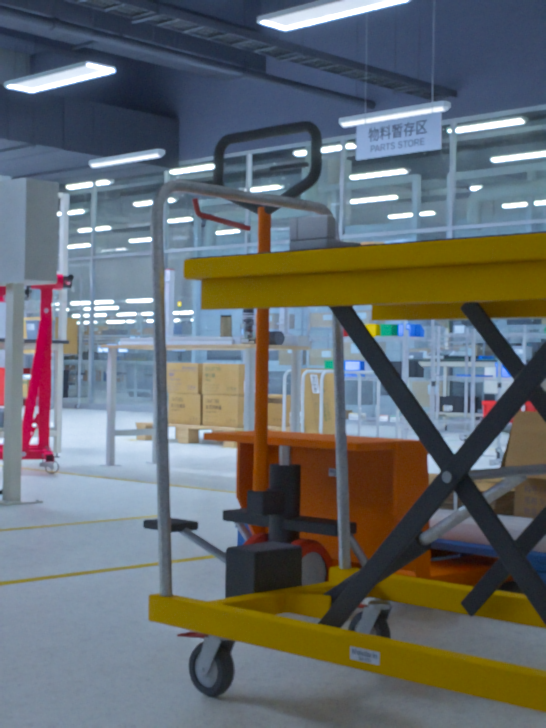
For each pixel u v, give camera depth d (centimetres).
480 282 187.2
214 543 433.9
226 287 225.2
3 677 241.7
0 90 1497.3
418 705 226.5
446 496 195.3
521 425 372.6
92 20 1390.4
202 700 227.4
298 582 254.1
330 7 878.4
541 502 369.1
